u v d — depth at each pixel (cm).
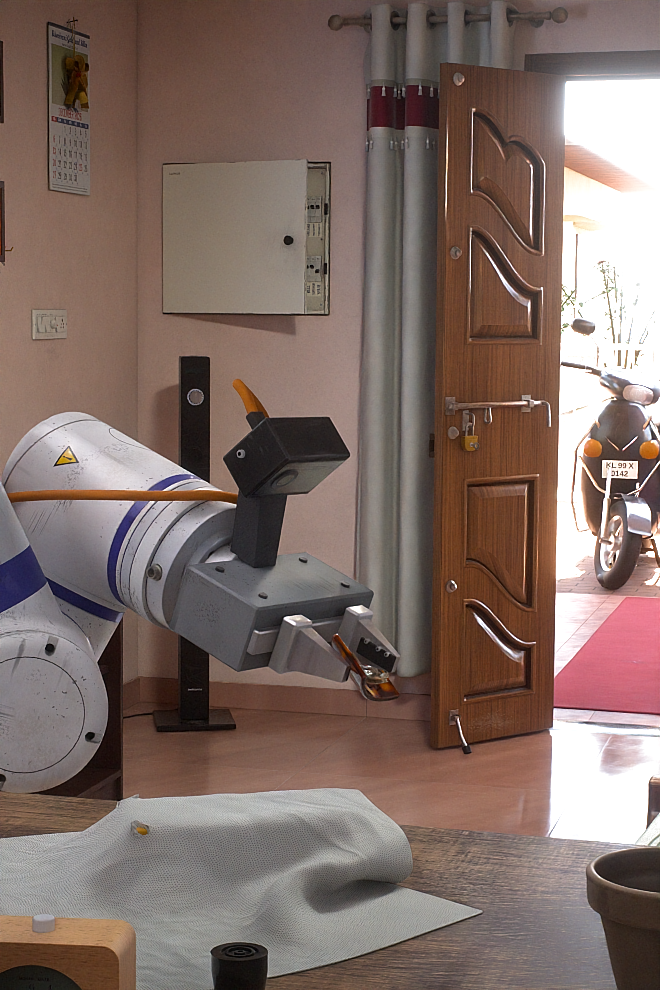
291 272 610.1
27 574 118.9
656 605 872.1
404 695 628.2
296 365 629.2
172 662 650.2
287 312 612.0
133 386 641.1
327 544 631.9
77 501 129.5
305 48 619.0
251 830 156.3
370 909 150.5
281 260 611.7
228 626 120.3
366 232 614.6
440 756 577.7
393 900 152.8
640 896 122.9
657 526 943.7
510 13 590.6
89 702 116.1
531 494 600.0
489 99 574.5
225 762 567.7
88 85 594.2
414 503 607.5
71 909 149.4
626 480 935.1
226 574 122.6
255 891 151.9
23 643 115.1
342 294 623.0
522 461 594.9
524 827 499.7
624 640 779.5
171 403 641.9
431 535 616.4
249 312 619.9
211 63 627.8
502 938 144.3
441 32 602.5
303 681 638.4
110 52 612.6
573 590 919.9
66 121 579.1
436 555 578.8
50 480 131.1
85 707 116.1
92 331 606.0
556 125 592.3
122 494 125.3
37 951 111.6
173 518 125.9
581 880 159.1
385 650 123.6
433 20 596.6
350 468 627.5
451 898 153.9
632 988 126.1
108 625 132.8
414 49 594.2
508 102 579.3
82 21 590.6
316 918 147.3
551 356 599.0
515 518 594.8
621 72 592.1
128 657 645.1
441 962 138.9
